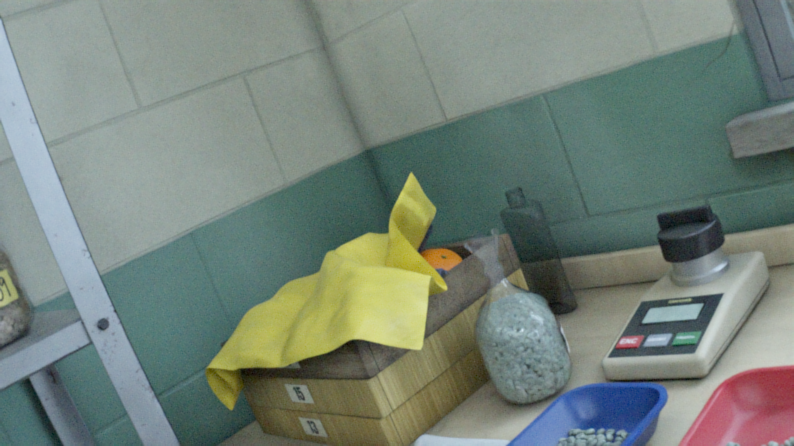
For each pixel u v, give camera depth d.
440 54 1.232
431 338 0.923
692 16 0.924
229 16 1.287
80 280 0.688
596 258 1.129
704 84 0.947
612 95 1.048
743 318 0.808
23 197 1.015
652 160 1.042
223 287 1.204
